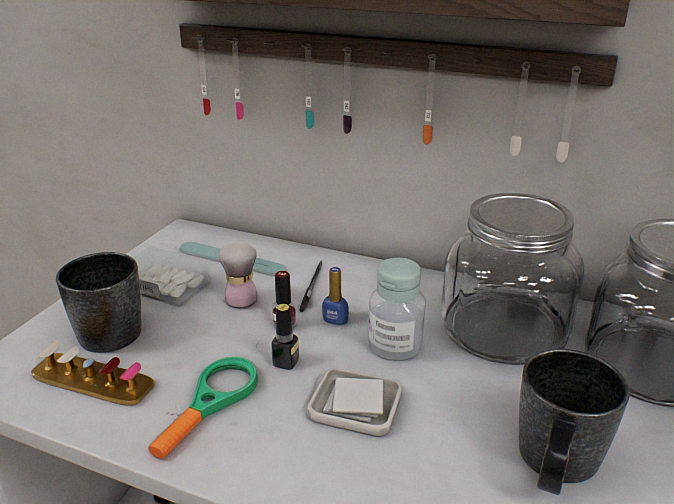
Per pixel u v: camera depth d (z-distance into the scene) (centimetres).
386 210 90.4
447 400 66.9
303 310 80.9
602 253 80.7
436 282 87.6
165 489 58.0
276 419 64.6
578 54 70.6
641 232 67.1
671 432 62.7
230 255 78.7
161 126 99.6
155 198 106.8
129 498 102.2
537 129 77.1
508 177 81.2
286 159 93.2
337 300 77.7
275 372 71.0
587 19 60.8
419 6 66.4
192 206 104.3
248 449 61.0
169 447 59.9
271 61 87.1
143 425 63.9
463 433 62.8
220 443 61.7
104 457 60.2
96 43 97.4
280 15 83.6
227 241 98.4
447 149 82.8
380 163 87.5
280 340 70.1
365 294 85.0
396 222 90.6
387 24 78.6
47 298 131.1
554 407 53.1
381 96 83.1
